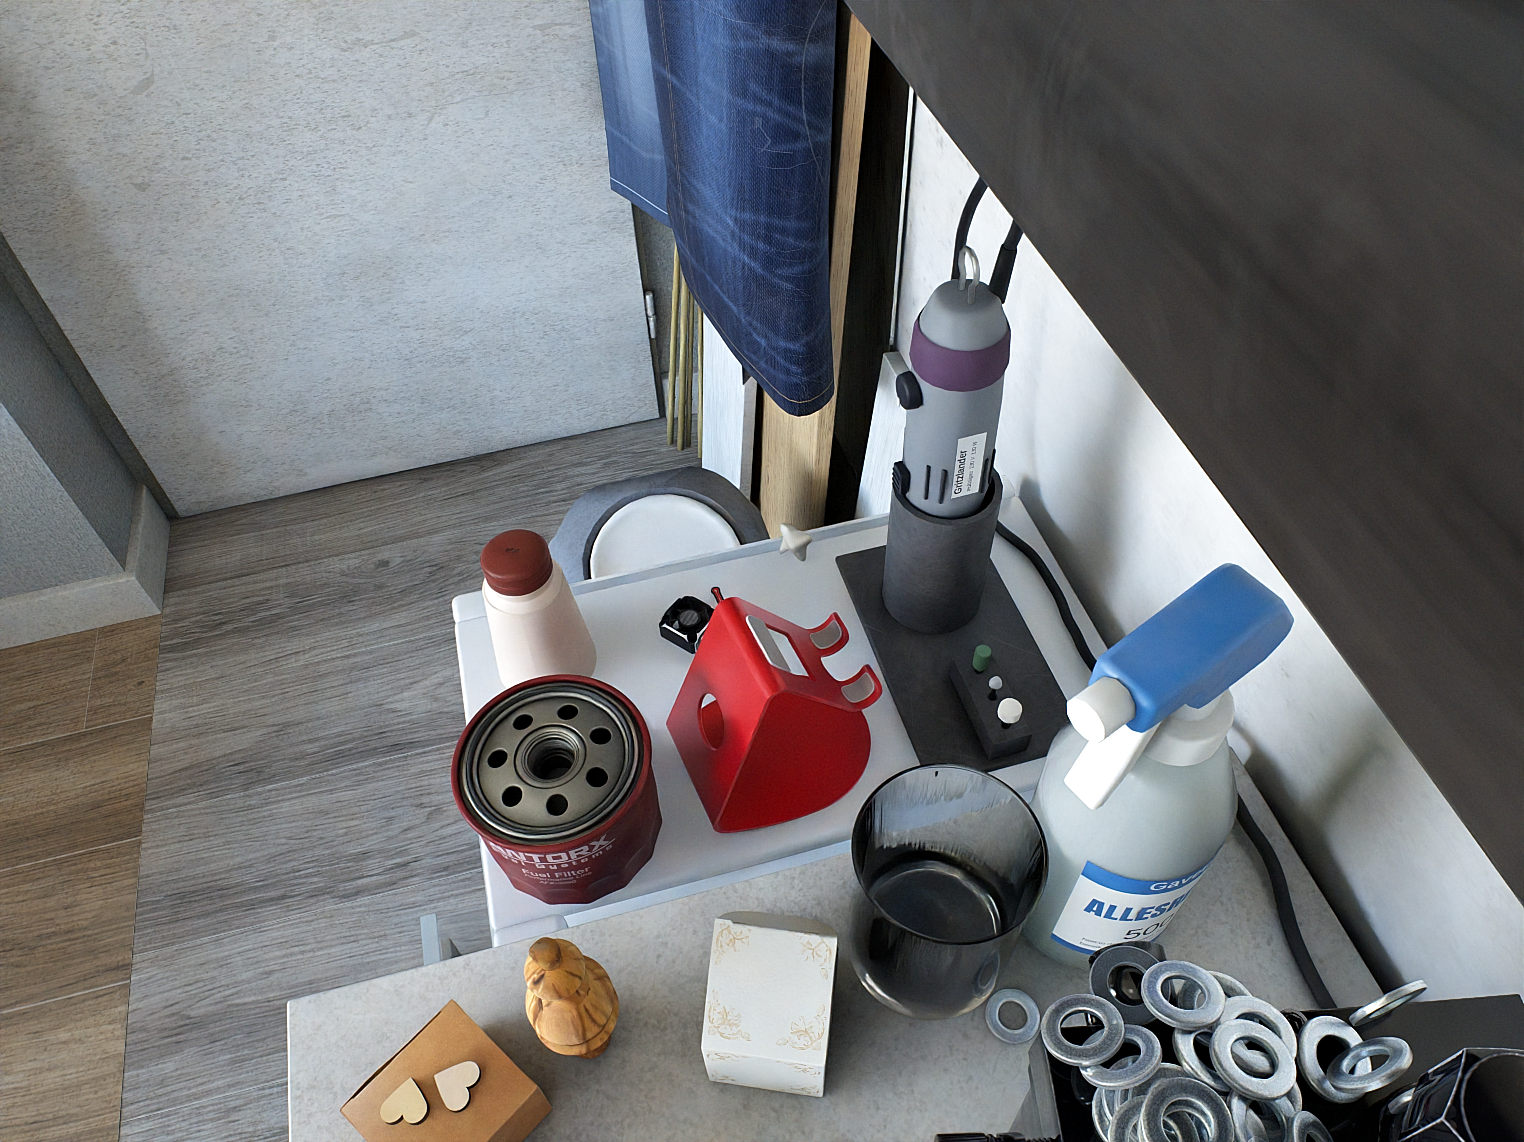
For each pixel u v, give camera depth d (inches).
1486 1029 12.50
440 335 62.14
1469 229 2.62
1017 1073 18.38
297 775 55.79
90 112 48.07
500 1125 16.72
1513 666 2.79
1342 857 20.41
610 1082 18.45
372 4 48.07
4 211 50.19
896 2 5.84
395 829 53.74
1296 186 3.18
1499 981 16.98
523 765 21.37
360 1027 19.10
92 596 60.26
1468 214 2.61
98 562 59.32
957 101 5.38
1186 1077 11.84
